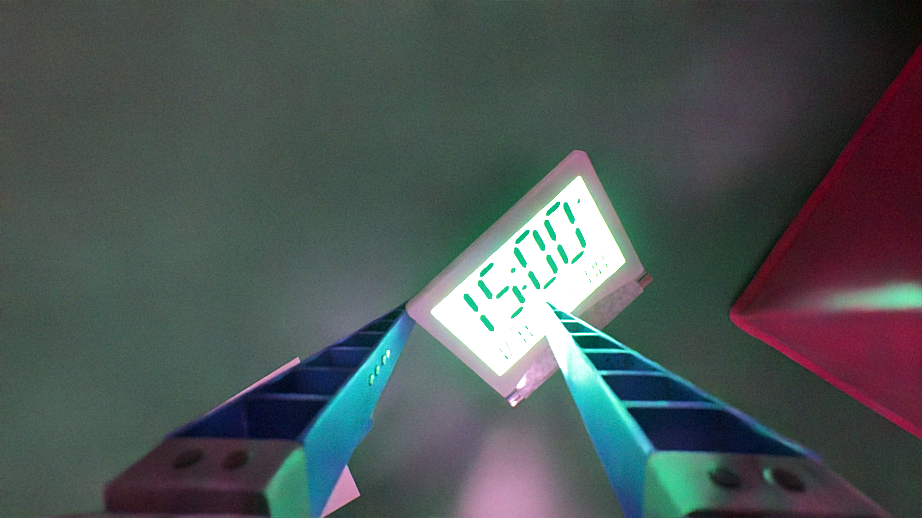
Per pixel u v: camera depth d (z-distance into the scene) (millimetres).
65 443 252
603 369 114
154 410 245
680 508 55
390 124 254
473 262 160
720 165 214
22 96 316
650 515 64
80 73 310
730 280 203
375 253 239
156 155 282
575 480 198
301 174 259
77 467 247
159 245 267
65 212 287
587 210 172
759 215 206
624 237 186
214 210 265
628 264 194
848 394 184
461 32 257
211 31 295
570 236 174
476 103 246
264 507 59
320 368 105
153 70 297
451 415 214
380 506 212
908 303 111
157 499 61
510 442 206
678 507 55
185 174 275
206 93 285
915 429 175
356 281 238
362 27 272
